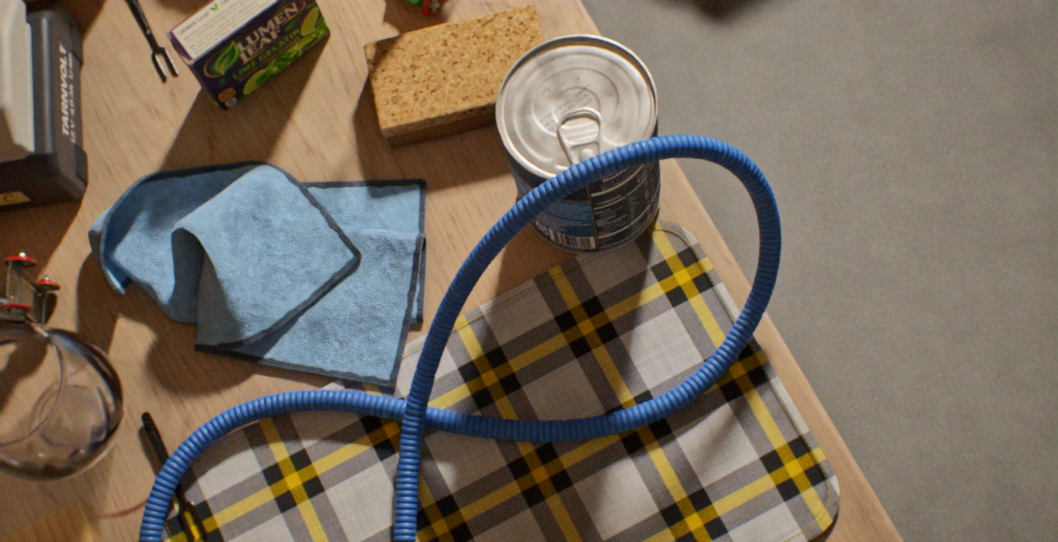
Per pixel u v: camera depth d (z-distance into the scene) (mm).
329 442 846
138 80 929
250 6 855
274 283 867
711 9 1893
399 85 880
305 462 843
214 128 914
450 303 795
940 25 1859
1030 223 1774
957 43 1850
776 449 822
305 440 847
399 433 844
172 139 915
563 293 859
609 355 846
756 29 1880
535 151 770
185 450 837
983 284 1757
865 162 1815
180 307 867
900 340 1746
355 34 924
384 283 866
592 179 747
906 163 1810
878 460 1708
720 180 1825
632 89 776
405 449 821
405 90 878
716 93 1859
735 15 1888
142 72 930
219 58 861
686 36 1885
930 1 1869
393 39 889
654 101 772
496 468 833
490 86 874
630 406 836
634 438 831
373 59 886
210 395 864
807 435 822
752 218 1807
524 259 871
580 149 766
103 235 861
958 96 1829
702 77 1867
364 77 915
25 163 860
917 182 1801
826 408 1731
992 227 1776
